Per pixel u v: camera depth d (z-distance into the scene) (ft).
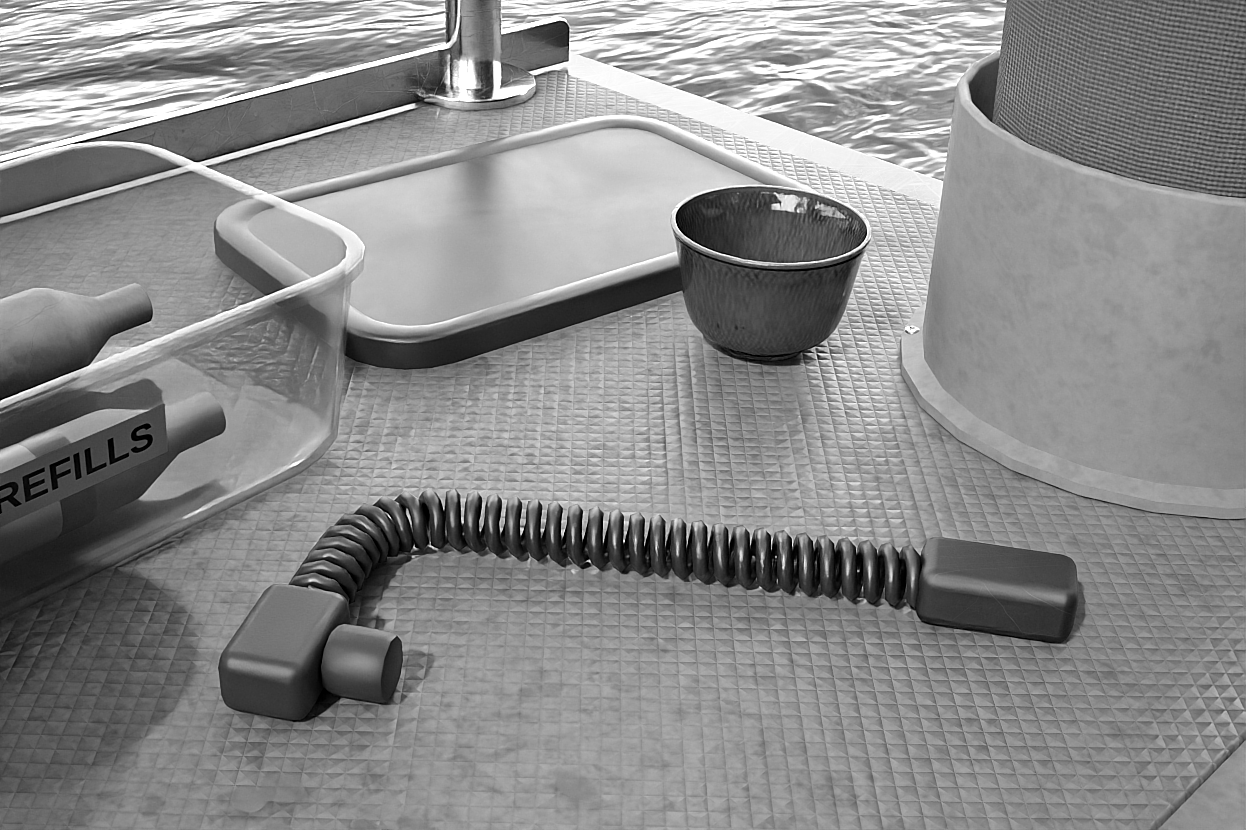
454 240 1.839
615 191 1.983
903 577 1.319
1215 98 1.318
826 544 1.300
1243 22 1.283
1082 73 1.379
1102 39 1.353
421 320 1.663
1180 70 1.320
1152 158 1.364
